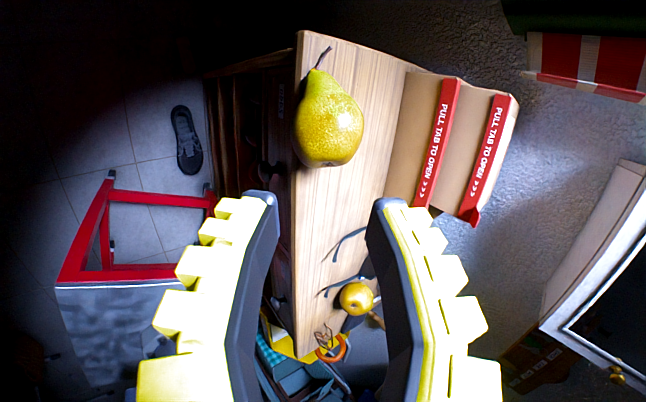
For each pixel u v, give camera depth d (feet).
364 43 2.006
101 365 1.036
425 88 1.006
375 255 0.247
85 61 1.582
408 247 0.201
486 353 1.595
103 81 1.807
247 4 2.495
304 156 0.682
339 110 0.615
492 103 0.815
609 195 0.732
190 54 2.275
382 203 0.253
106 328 1.018
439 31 1.415
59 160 1.735
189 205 2.587
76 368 2.407
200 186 3.224
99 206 1.561
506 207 1.364
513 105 0.867
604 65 0.628
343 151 0.656
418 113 1.073
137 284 1.119
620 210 0.584
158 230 2.980
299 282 1.203
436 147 1.028
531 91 1.061
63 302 0.792
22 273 1.639
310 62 0.720
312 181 0.963
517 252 1.335
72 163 1.858
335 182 1.060
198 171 2.974
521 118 1.158
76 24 1.360
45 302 1.915
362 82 0.911
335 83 0.682
